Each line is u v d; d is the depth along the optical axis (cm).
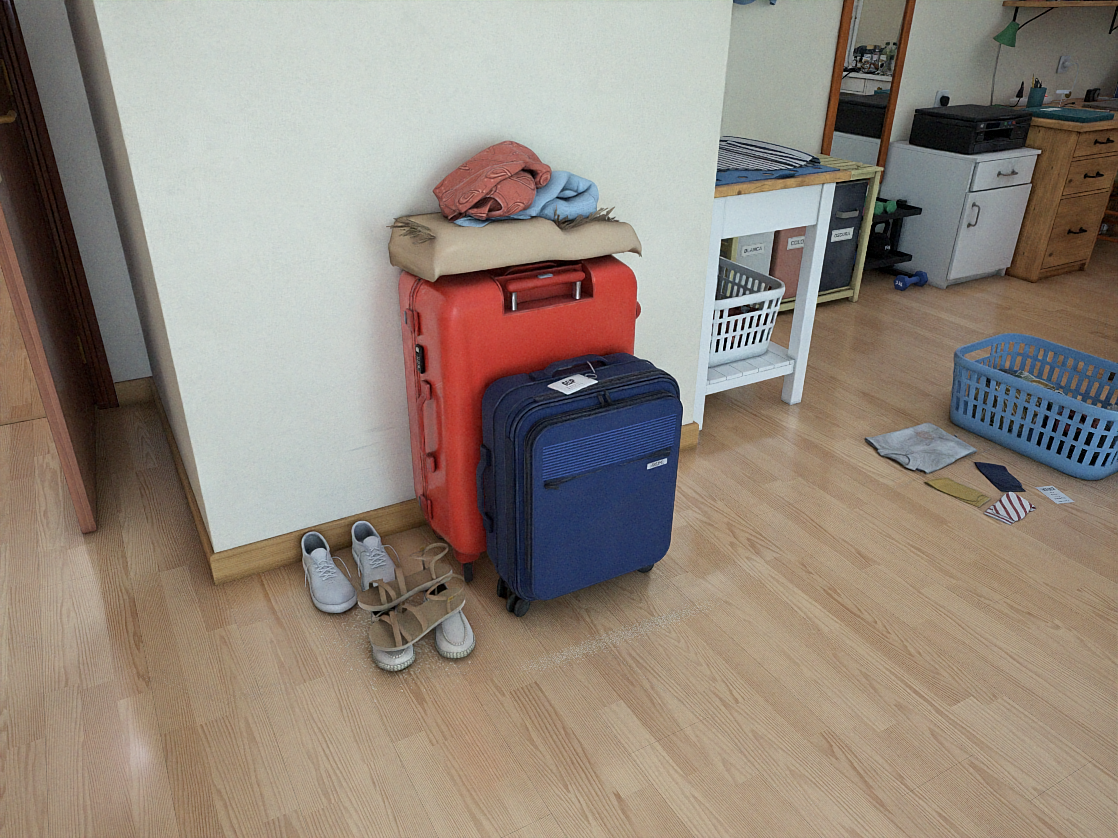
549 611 199.3
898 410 295.7
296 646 188.1
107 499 240.6
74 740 164.7
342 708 172.2
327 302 192.7
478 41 185.5
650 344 245.6
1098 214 426.7
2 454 262.7
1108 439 245.7
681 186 228.2
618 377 181.6
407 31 177.4
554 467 173.0
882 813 151.7
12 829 147.6
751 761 161.5
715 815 150.9
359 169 184.1
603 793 154.8
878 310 386.9
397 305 201.5
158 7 154.7
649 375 182.7
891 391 309.6
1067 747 165.5
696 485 250.1
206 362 184.9
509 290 178.8
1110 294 409.4
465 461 190.2
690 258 239.9
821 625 195.9
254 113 169.5
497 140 197.0
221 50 162.3
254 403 194.0
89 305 275.2
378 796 153.8
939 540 226.5
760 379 287.1
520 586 188.6
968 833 148.4
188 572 211.3
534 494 174.0
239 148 170.7
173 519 232.0
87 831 147.3
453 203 180.9
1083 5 417.1
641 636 192.0
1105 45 477.2
